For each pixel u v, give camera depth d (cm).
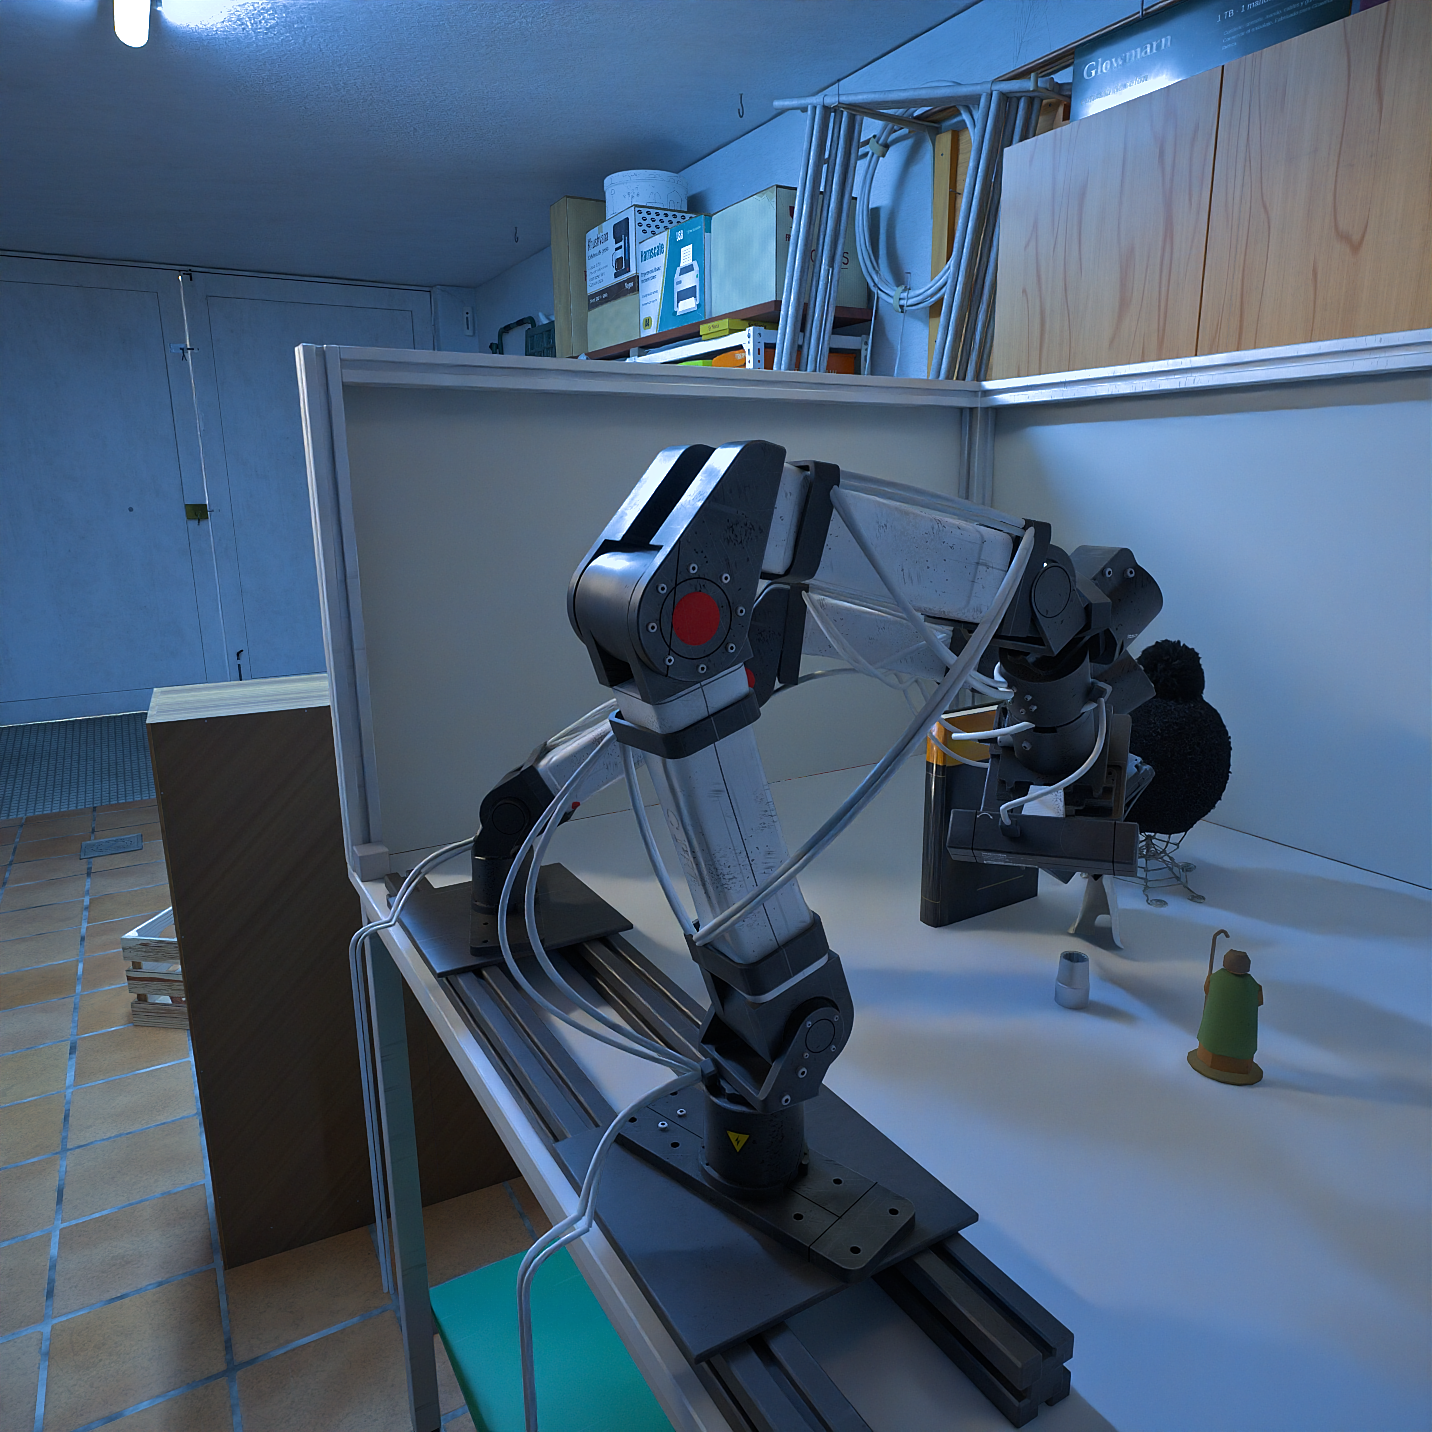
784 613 90.2
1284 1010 91.6
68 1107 228.5
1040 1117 76.6
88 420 512.3
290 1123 180.4
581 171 369.1
